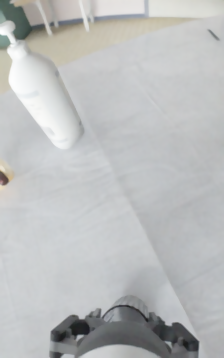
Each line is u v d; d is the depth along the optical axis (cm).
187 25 64.3
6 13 191.0
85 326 19.2
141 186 39.3
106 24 217.1
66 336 15.7
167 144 42.7
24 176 44.6
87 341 11.4
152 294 30.7
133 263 33.2
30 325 30.7
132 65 56.8
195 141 42.1
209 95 47.4
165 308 29.4
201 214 35.2
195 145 41.6
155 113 47.1
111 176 41.2
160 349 10.4
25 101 31.9
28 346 29.0
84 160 44.1
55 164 44.7
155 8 199.1
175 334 18.1
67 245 36.2
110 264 33.7
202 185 37.5
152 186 38.9
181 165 40.0
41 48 213.5
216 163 39.1
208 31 60.6
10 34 24.1
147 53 58.7
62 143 43.4
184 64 54.0
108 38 200.1
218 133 42.1
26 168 45.5
